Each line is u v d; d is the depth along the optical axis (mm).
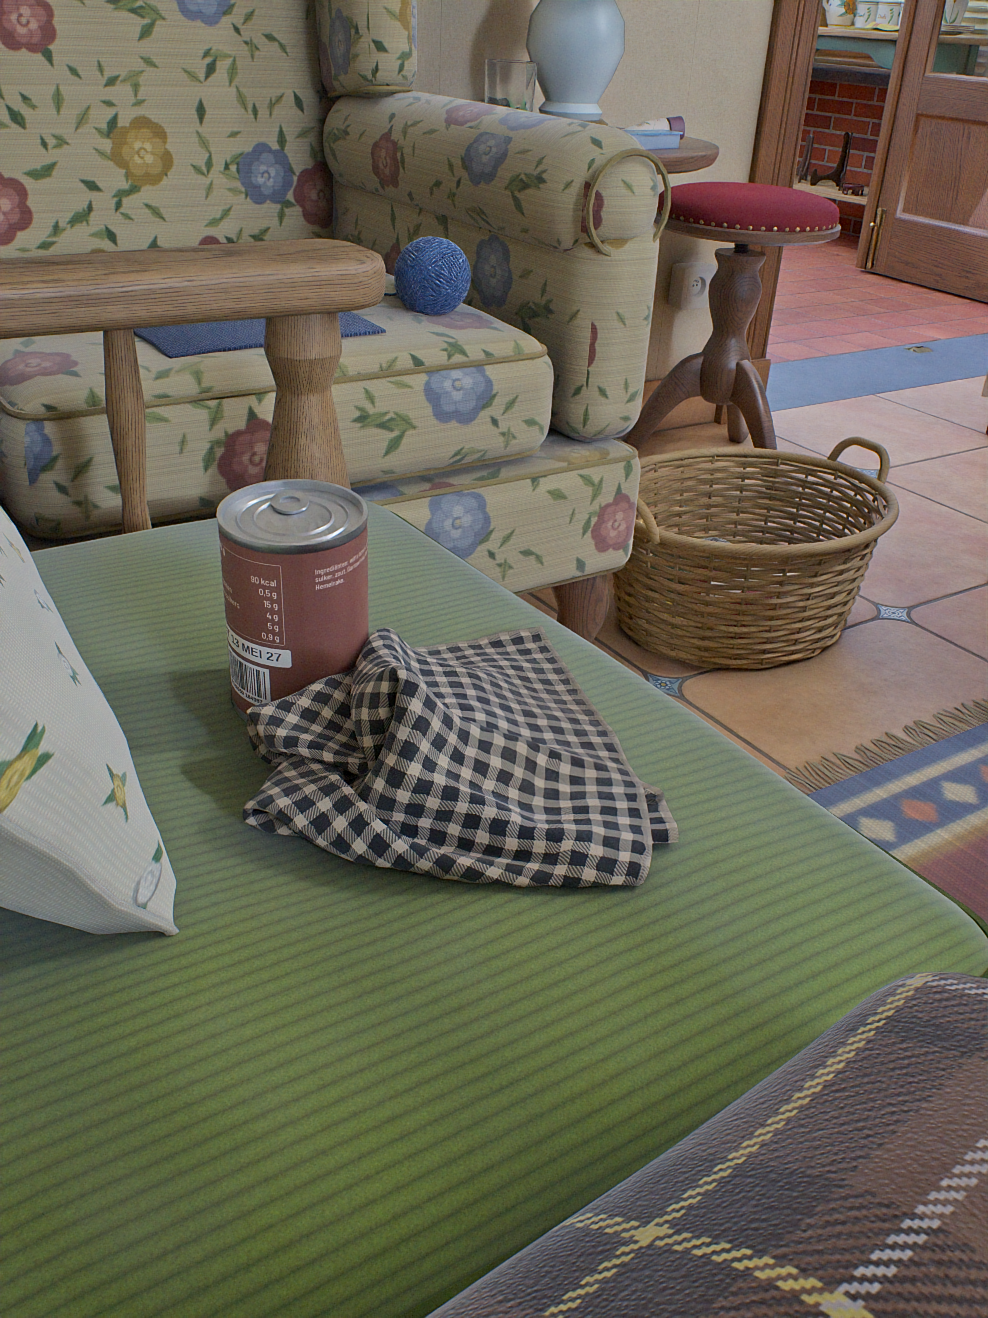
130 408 847
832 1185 289
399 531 849
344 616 590
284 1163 381
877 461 2403
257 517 586
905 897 525
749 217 1961
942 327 3509
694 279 2328
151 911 461
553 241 1212
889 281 4094
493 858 508
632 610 1622
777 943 488
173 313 803
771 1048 449
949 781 1387
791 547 1477
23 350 1032
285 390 913
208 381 1019
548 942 475
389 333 1151
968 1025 345
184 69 1438
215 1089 402
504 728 580
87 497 981
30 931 463
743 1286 263
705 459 1789
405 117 1399
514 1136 400
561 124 1210
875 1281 258
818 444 2479
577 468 1267
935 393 2872
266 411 1038
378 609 737
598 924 486
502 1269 306
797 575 1521
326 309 861
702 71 2178
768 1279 263
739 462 1798
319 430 924
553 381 1281
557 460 1266
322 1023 430
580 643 707
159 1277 347
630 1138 412
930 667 1642
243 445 1036
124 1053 411
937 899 529
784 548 1474
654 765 591
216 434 1018
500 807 513
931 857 1258
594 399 1265
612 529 1322
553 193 1178
